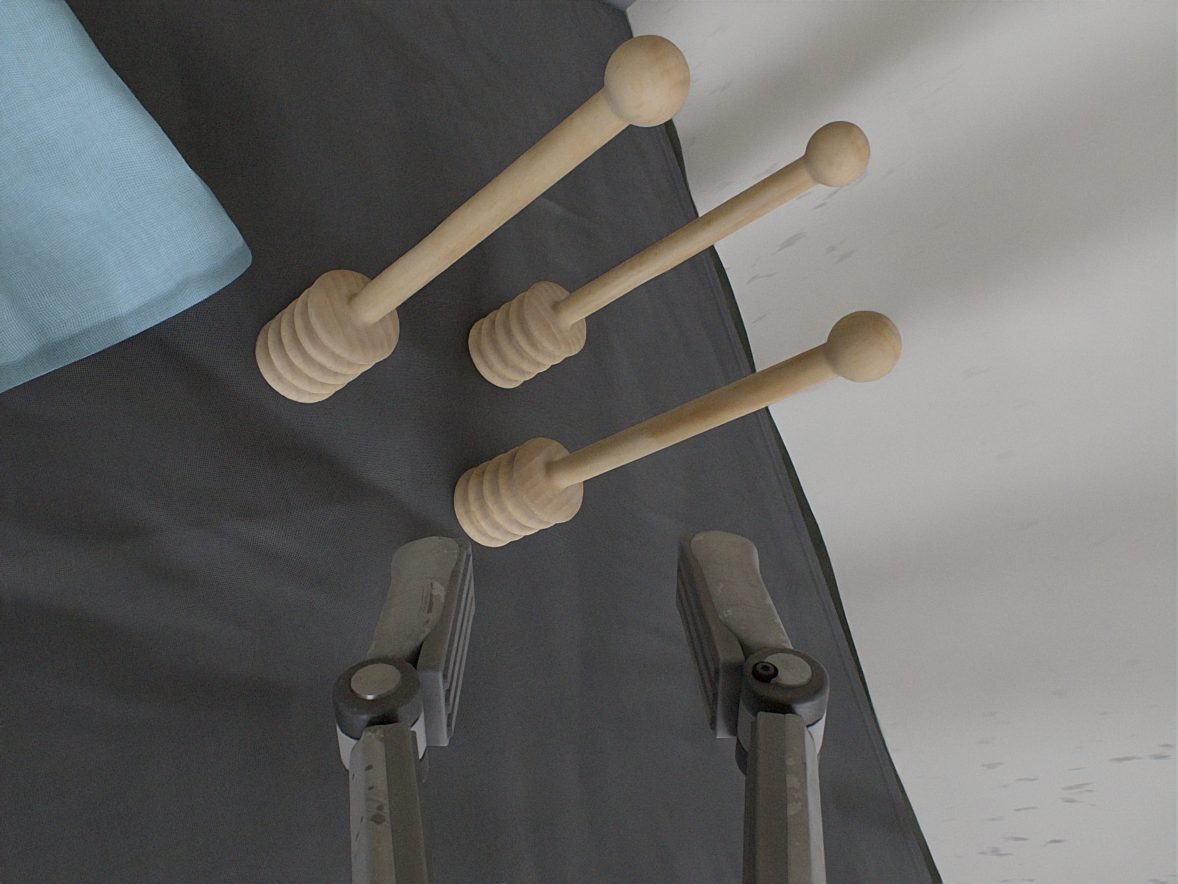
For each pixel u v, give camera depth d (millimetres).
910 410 307
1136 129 257
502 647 211
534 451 202
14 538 147
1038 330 278
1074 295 269
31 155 160
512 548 224
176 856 148
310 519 186
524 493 198
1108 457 272
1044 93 273
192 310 183
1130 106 258
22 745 138
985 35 278
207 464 174
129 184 164
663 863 224
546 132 295
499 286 253
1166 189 252
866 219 313
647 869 220
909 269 302
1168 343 258
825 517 334
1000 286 282
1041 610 284
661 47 124
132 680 152
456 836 186
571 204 291
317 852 165
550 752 211
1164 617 261
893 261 306
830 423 326
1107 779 275
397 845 99
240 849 156
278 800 163
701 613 141
